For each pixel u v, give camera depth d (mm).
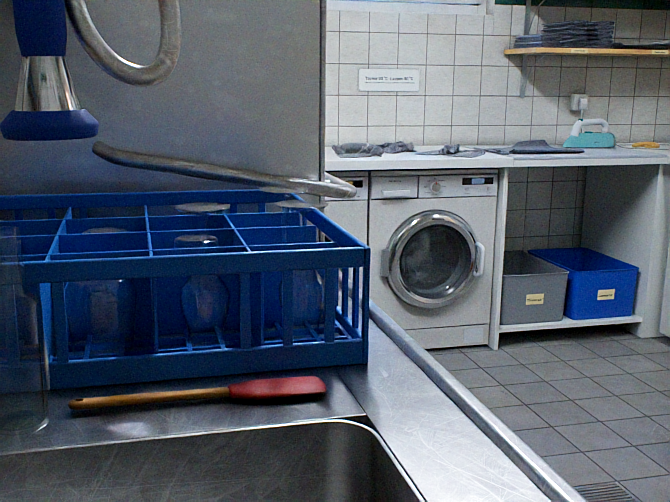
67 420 780
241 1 1364
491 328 3650
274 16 1384
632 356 3573
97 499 741
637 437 2766
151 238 1088
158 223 1206
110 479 741
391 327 1043
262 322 903
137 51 1339
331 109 3809
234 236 1106
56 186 1353
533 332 3894
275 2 1379
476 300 3598
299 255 889
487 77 3975
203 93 1381
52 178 1349
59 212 1364
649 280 3766
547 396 3112
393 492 707
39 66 521
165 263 852
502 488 660
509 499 643
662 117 4279
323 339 971
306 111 1434
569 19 4019
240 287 880
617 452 2653
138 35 1334
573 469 2533
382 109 3874
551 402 3059
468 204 3484
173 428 764
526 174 4148
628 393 3152
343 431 787
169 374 881
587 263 4211
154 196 1316
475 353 3587
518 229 4206
